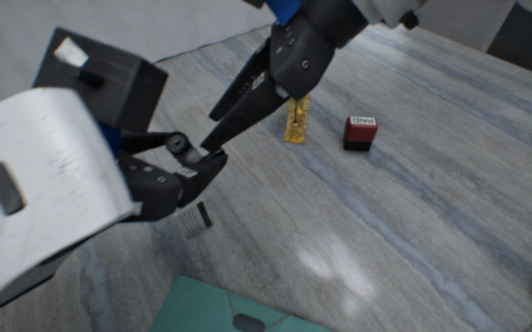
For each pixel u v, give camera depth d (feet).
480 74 2.669
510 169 1.883
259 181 1.854
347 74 2.712
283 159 1.982
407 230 1.598
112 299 1.379
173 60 2.958
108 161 0.390
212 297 1.286
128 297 1.384
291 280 1.424
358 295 1.370
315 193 1.781
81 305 1.363
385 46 3.079
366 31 3.340
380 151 2.017
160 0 2.623
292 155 2.006
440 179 1.838
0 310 1.355
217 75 2.744
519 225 1.606
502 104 2.355
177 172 0.758
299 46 0.658
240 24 3.271
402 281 1.411
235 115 0.817
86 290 1.410
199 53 3.051
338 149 2.038
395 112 2.310
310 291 1.387
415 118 2.255
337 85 2.589
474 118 2.241
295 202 1.739
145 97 0.575
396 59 2.886
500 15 6.346
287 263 1.483
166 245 1.564
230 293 1.295
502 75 2.650
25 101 0.348
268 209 1.708
